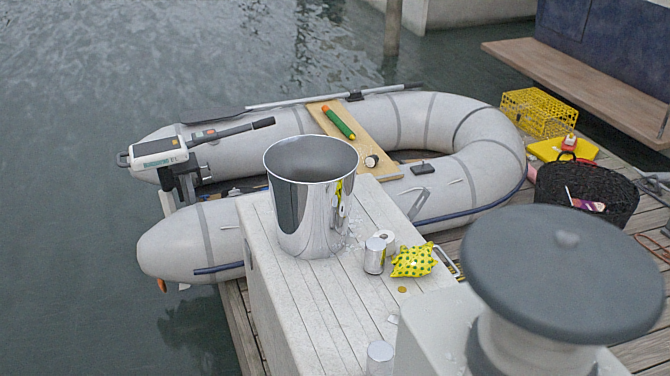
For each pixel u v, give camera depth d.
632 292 0.519
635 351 2.028
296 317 1.413
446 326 0.712
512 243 0.568
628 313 0.502
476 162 2.513
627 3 4.083
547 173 2.686
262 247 1.646
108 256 3.129
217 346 2.597
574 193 2.757
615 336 0.492
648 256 0.571
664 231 2.607
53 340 2.616
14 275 2.990
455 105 2.994
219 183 2.946
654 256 2.483
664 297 0.527
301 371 1.280
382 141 3.058
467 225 2.665
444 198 2.406
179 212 2.193
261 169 2.900
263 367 1.961
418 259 1.516
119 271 3.025
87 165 3.960
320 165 1.686
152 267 2.126
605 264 0.537
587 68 4.480
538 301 0.512
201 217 2.144
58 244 3.214
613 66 4.310
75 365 2.496
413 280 1.532
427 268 1.508
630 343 2.060
